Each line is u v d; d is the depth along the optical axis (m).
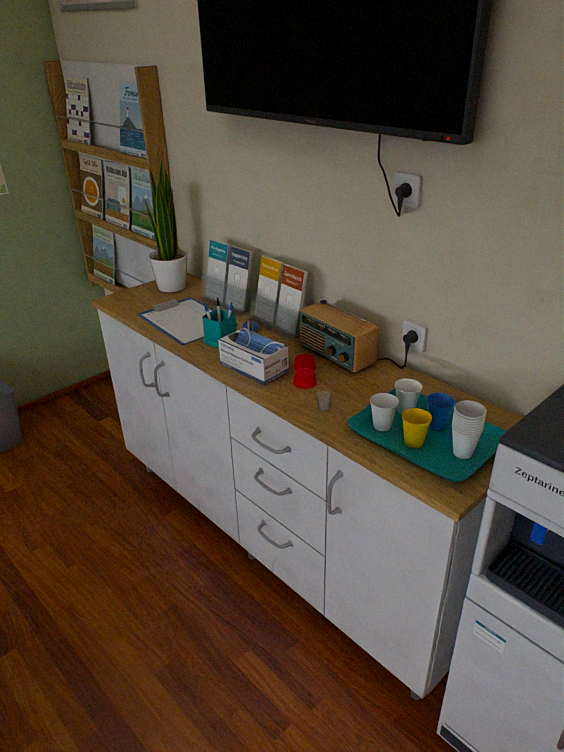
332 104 1.551
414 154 1.518
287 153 1.844
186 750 1.663
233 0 1.666
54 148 2.780
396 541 1.459
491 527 1.219
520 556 1.334
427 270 1.624
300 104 1.630
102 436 2.940
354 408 1.597
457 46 1.256
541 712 1.305
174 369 1.993
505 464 1.120
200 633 1.981
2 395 2.898
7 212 2.741
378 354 1.883
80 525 2.420
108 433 2.960
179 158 2.270
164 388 2.107
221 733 1.701
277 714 1.744
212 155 2.117
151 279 2.760
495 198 1.403
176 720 1.736
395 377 1.731
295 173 1.851
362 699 1.778
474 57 1.241
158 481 2.643
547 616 1.197
